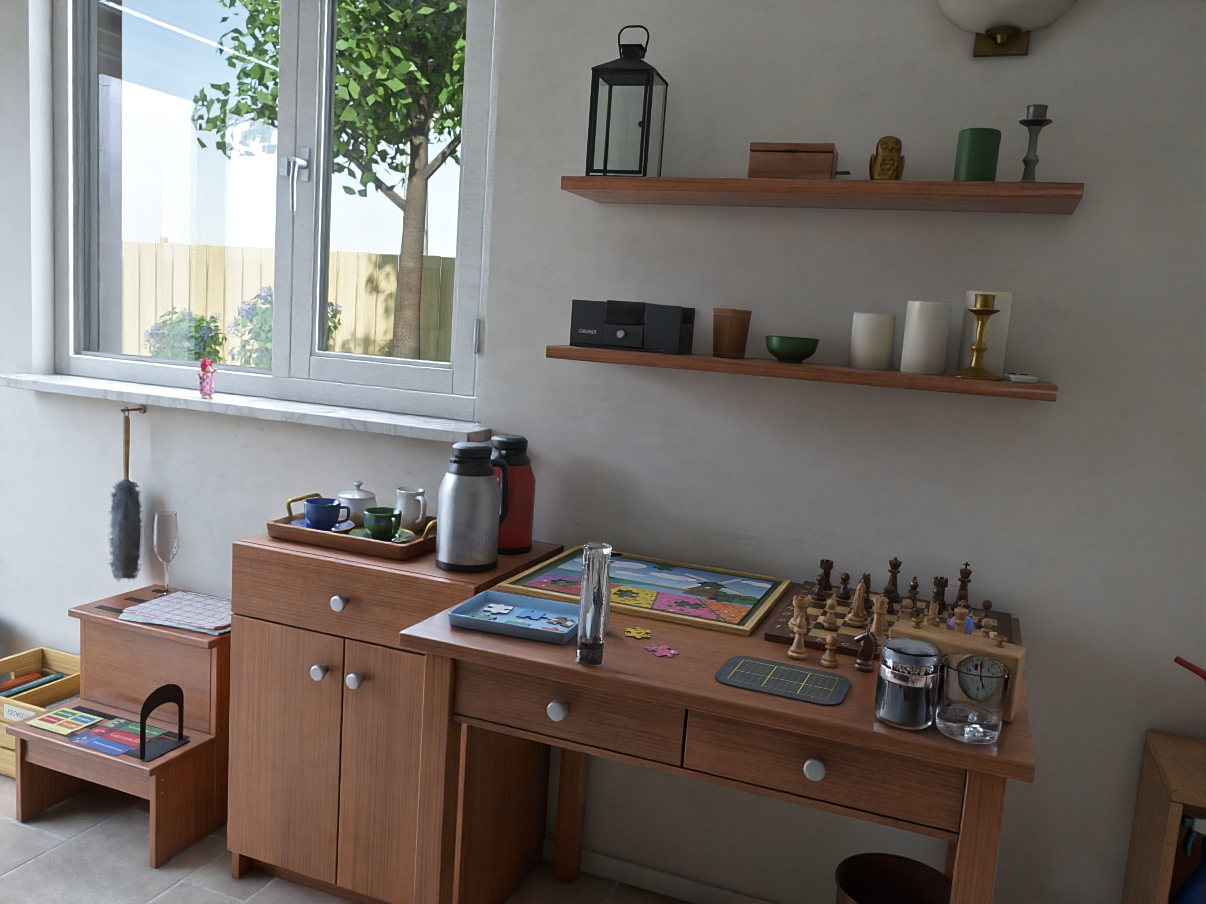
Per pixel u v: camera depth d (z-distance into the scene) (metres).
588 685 1.388
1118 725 1.776
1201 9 1.619
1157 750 1.651
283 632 1.950
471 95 2.200
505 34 2.080
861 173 1.843
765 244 1.922
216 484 2.498
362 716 1.899
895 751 1.237
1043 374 1.763
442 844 1.556
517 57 2.075
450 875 1.594
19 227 2.661
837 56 1.837
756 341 1.949
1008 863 1.872
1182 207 1.657
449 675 1.516
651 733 1.414
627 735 1.429
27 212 2.644
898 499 1.878
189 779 2.161
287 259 2.430
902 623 1.394
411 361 2.336
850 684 1.405
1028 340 1.766
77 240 2.718
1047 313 1.750
